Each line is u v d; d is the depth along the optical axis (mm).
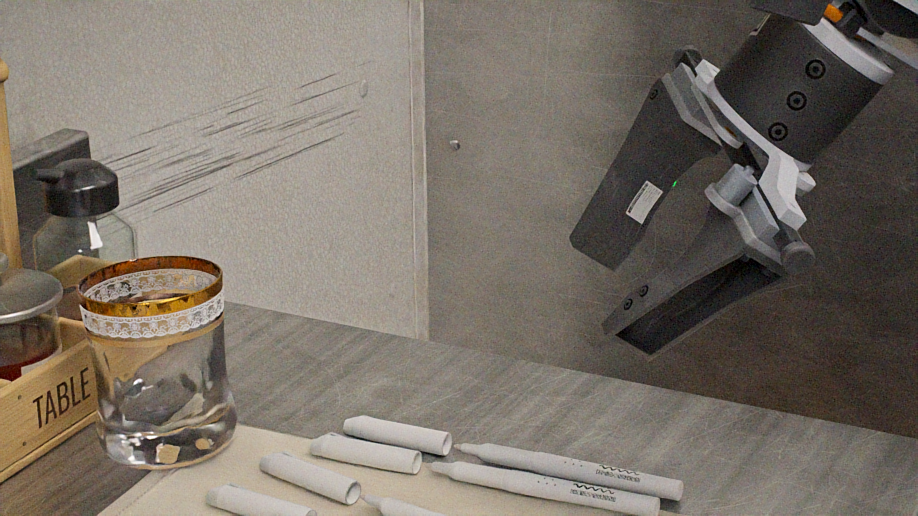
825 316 1572
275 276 1510
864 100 773
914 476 969
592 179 1632
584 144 1624
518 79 1633
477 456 988
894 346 1553
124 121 1296
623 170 851
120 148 1297
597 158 1623
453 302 1742
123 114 1294
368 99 1602
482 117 1662
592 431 1022
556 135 1634
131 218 1321
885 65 776
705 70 848
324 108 1538
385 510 924
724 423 1029
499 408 1049
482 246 1707
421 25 1660
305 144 1519
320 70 1522
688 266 769
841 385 1587
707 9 1531
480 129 1667
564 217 1657
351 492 949
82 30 1239
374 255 1656
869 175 1514
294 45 1480
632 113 1593
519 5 1609
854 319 1561
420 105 1684
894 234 1520
